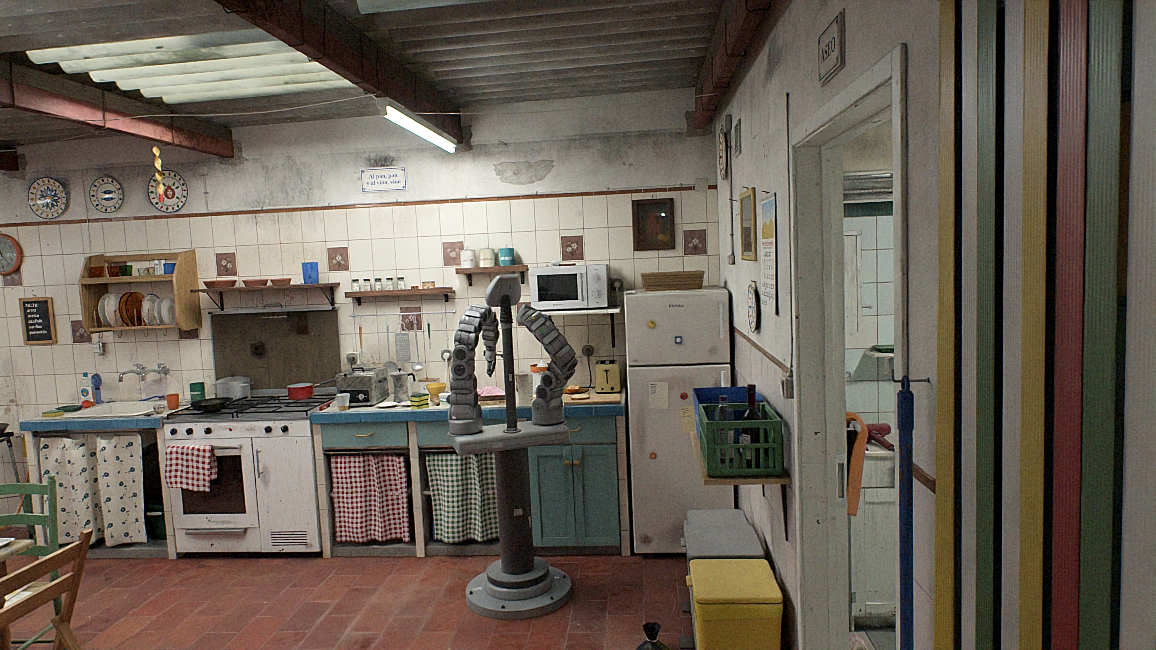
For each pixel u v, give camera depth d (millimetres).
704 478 2570
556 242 4631
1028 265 893
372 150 4682
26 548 2723
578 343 4679
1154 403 690
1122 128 927
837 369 2316
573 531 4191
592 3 2883
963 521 1120
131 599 3924
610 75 4100
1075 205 802
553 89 4316
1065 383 834
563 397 4391
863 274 3408
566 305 4294
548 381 3701
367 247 4744
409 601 3751
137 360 4961
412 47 3313
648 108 4504
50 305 4963
